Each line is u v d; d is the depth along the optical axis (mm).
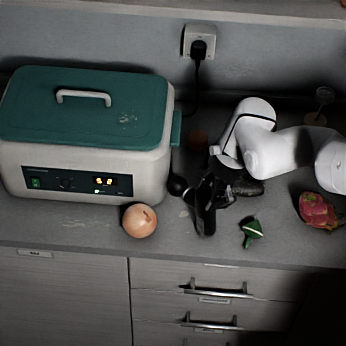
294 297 1421
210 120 1533
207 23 1407
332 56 1457
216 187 1138
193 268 1346
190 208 1345
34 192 1315
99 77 1320
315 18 1037
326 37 1412
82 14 1415
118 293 1479
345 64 1443
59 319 1639
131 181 1252
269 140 944
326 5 1064
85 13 1412
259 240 1294
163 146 1214
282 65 1492
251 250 1276
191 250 1271
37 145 1198
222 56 1484
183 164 1431
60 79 1309
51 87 1290
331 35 1406
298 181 1408
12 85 1293
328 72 1499
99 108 1253
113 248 1267
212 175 1155
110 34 1457
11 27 1463
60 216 1317
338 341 1609
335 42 1422
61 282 1455
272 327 1570
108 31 1450
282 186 1396
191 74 1541
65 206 1336
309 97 1545
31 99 1263
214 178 1128
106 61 1528
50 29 1459
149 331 1657
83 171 1237
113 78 1319
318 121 1457
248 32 1419
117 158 1196
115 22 1426
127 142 1193
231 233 1303
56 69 1333
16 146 1200
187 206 1348
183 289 1433
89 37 1469
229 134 1007
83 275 1416
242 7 1051
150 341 1715
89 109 1250
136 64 1528
